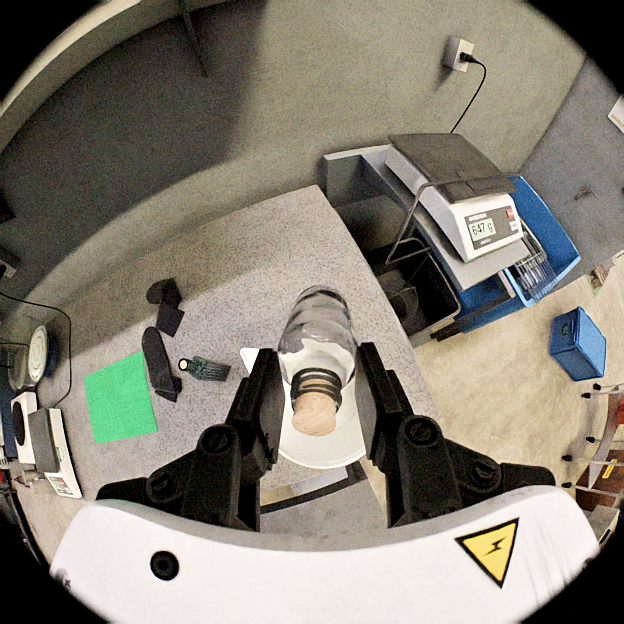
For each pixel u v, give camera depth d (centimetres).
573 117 33.1
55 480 25.8
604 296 132.5
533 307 134.6
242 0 12.5
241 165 49.0
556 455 90.1
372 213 89.6
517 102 40.4
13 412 29.0
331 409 6.9
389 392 6.2
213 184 50.5
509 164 78.8
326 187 60.8
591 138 30.4
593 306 129.9
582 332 93.0
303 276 50.7
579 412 98.0
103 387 42.4
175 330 47.1
